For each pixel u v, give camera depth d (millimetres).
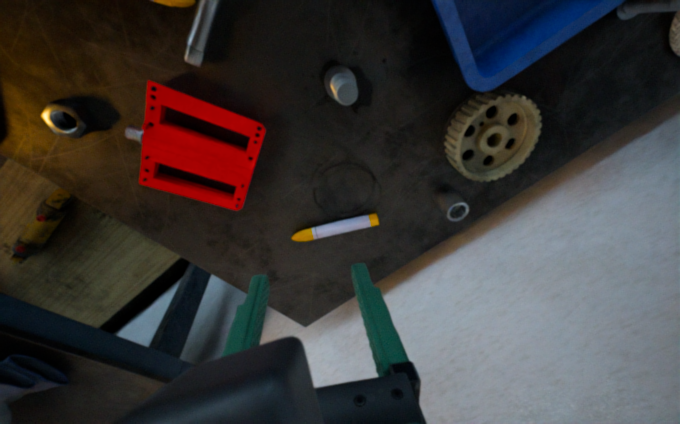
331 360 499
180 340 677
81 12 231
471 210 404
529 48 245
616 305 303
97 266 1228
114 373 505
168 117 284
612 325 295
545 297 350
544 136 353
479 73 259
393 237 413
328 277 441
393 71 288
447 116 322
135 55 252
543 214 420
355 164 340
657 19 293
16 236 1100
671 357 256
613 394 265
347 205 371
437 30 272
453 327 399
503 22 273
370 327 158
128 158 301
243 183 313
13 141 277
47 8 227
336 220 382
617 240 340
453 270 457
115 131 284
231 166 299
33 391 480
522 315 354
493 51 273
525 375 315
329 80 265
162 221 348
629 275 312
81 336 495
